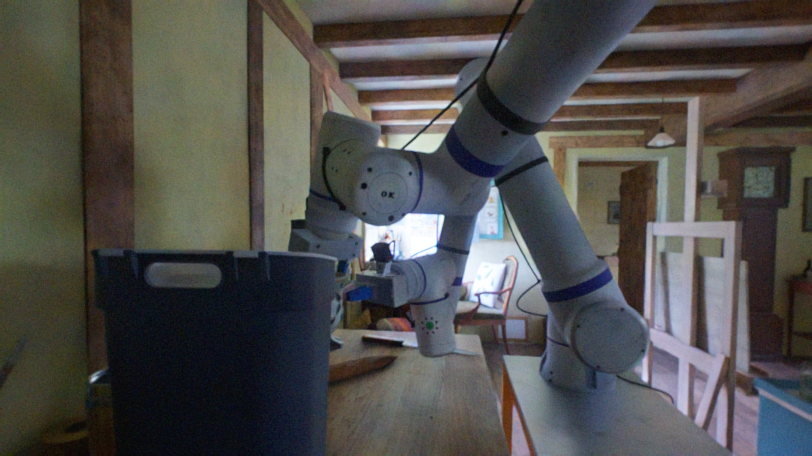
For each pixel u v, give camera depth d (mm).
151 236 867
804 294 3480
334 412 737
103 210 738
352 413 733
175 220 942
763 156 3264
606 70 2118
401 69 2226
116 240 768
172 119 927
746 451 1982
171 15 919
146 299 378
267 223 1416
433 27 1768
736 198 3306
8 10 582
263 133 1361
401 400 790
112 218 758
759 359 3314
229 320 379
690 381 1488
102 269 372
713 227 1331
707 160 3540
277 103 1483
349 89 2518
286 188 1575
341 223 606
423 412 740
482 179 504
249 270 375
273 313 384
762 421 1126
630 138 3607
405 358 1040
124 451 400
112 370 395
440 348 856
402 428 681
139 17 825
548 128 3458
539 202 782
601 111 2970
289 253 382
